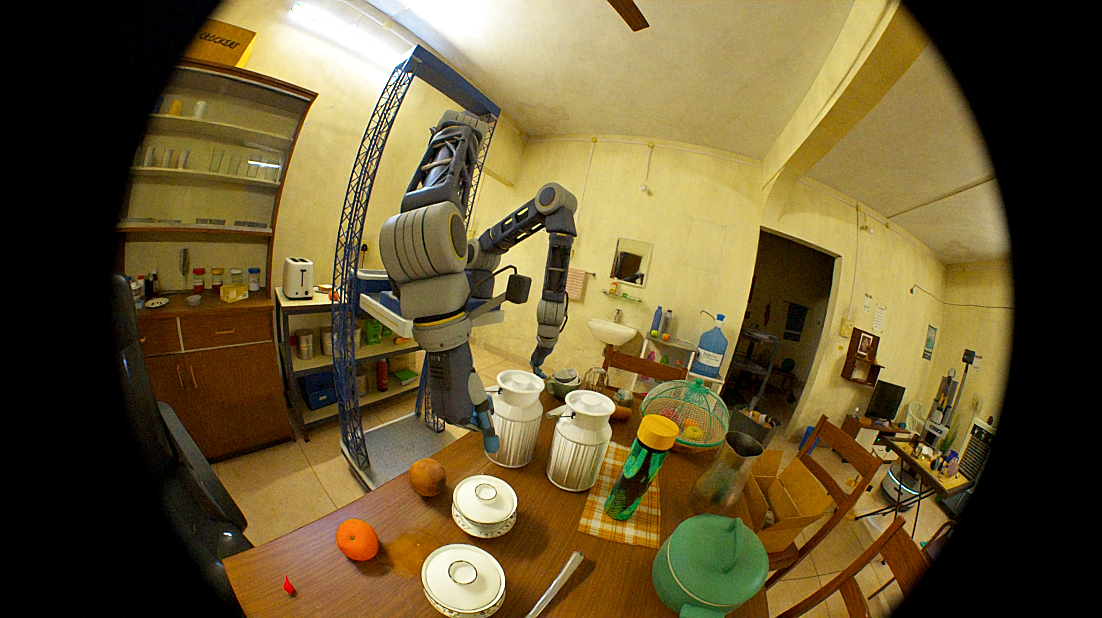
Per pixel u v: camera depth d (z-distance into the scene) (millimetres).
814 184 1622
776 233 1943
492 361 2864
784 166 1374
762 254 3520
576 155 2606
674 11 706
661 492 471
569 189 2657
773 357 2106
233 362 456
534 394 493
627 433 724
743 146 1782
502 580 191
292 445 735
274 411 658
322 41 489
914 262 968
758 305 3593
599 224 2556
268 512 311
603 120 2193
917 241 901
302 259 942
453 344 229
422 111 1461
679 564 205
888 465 811
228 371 424
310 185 930
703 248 2182
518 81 1732
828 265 2783
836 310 1614
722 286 2129
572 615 176
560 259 683
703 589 153
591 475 453
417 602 139
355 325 1275
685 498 447
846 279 1543
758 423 1325
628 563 279
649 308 2408
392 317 590
